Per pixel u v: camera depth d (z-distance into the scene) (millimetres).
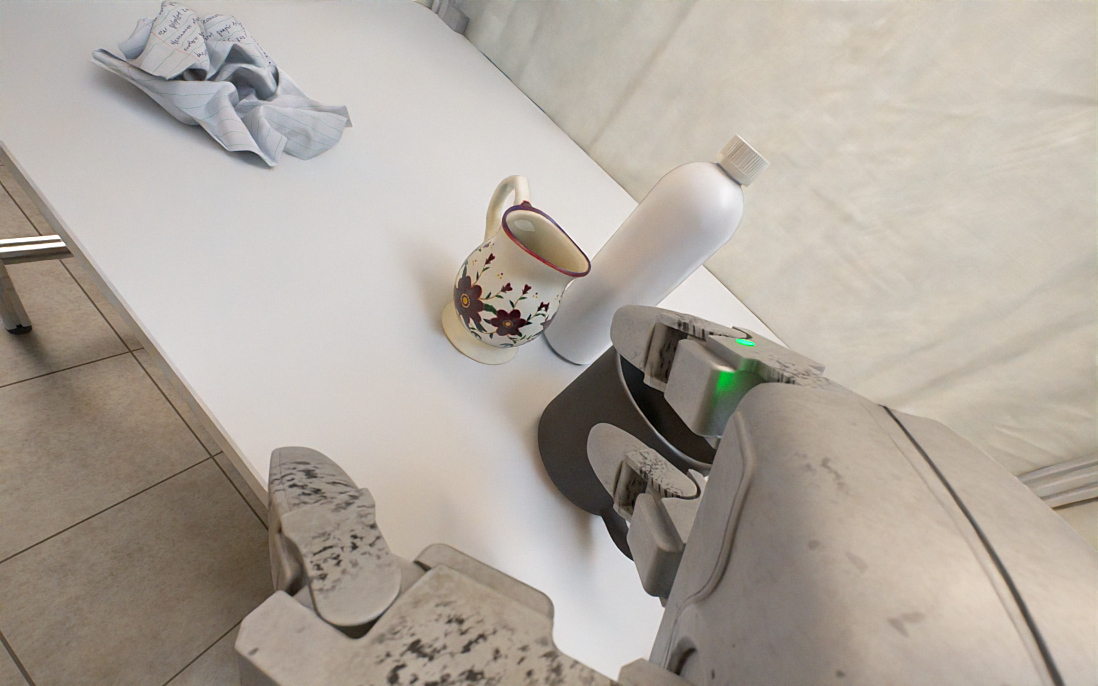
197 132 263
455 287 255
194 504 728
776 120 664
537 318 246
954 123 559
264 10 426
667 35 698
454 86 626
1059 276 559
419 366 245
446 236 350
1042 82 508
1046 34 495
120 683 565
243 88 298
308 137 294
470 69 743
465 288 243
